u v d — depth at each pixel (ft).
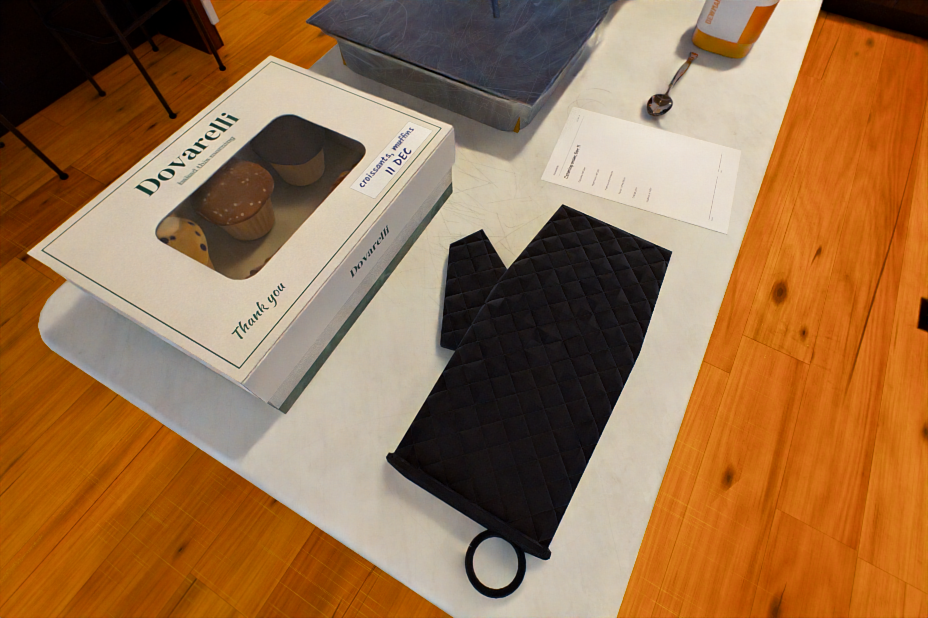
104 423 3.772
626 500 1.250
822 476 3.598
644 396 1.389
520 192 1.771
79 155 5.207
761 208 4.880
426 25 1.902
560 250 1.524
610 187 1.782
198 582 3.244
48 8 5.184
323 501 1.246
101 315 1.512
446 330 1.408
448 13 1.944
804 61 6.072
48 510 3.460
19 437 3.716
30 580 3.245
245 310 1.179
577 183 1.791
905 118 5.555
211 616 3.149
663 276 1.498
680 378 1.417
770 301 4.343
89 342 1.466
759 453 3.680
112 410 3.823
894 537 3.397
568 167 1.831
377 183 1.387
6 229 4.708
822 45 6.239
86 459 3.637
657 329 1.496
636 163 1.843
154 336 1.477
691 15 2.338
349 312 1.438
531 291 1.447
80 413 3.810
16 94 5.287
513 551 1.191
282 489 1.260
